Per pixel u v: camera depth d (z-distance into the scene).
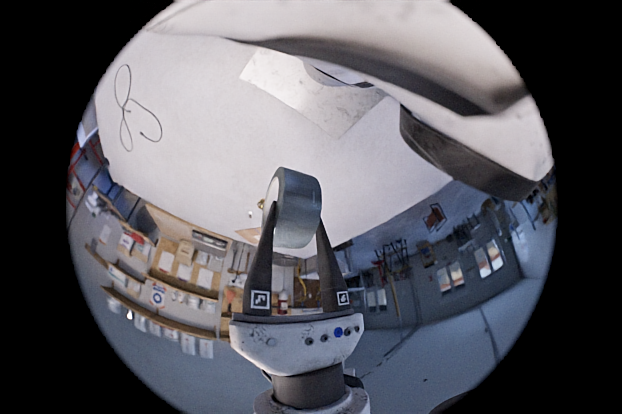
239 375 0.589
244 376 0.606
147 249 0.698
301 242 0.165
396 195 0.613
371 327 4.593
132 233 0.558
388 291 4.919
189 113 0.273
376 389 0.695
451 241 3.513
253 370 0.708
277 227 0.141
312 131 0.380
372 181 0.542
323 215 0.720
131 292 0.363
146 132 0.253
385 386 0.700
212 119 0.311
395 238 3.065
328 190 0.579
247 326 0.058
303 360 0.054
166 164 0.393
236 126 0.345
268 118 0.340
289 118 0.345
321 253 0.142
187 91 0.217
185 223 0.771
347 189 0.577
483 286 1.787
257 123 0.347
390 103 0.298
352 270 1.700
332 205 0.658
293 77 0.246
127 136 0.212
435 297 3.192
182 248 0.945
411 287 4.161
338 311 0.103
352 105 0.304
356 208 0.683
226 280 1.199
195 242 0.881
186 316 0.715
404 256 4.702
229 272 1.241
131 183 0.411
